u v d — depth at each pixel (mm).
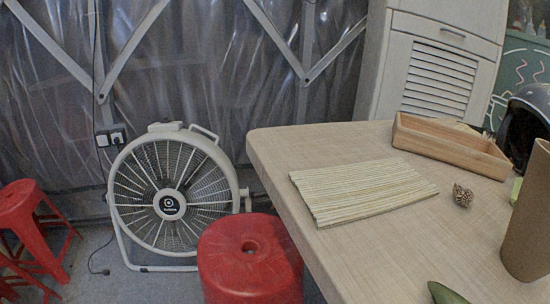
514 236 162
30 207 611
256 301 458
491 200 296
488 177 367
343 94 2016
